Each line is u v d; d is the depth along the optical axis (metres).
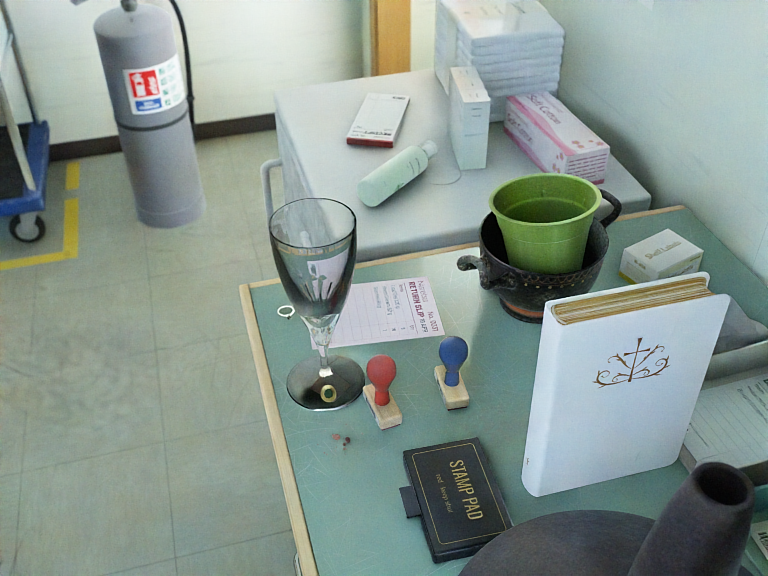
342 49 2.814
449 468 0.755
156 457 1.805
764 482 0.750
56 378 1.996
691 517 0.459
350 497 0.754
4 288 2.264
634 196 1.126
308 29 2.738
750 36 0.941
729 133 1.009
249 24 2.675
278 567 1.594
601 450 0.730
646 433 0.732
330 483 0.766
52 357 2.052
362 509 0.744
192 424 1.876
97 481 1.758
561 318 0.628
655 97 1.151
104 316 2.168
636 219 1.084
